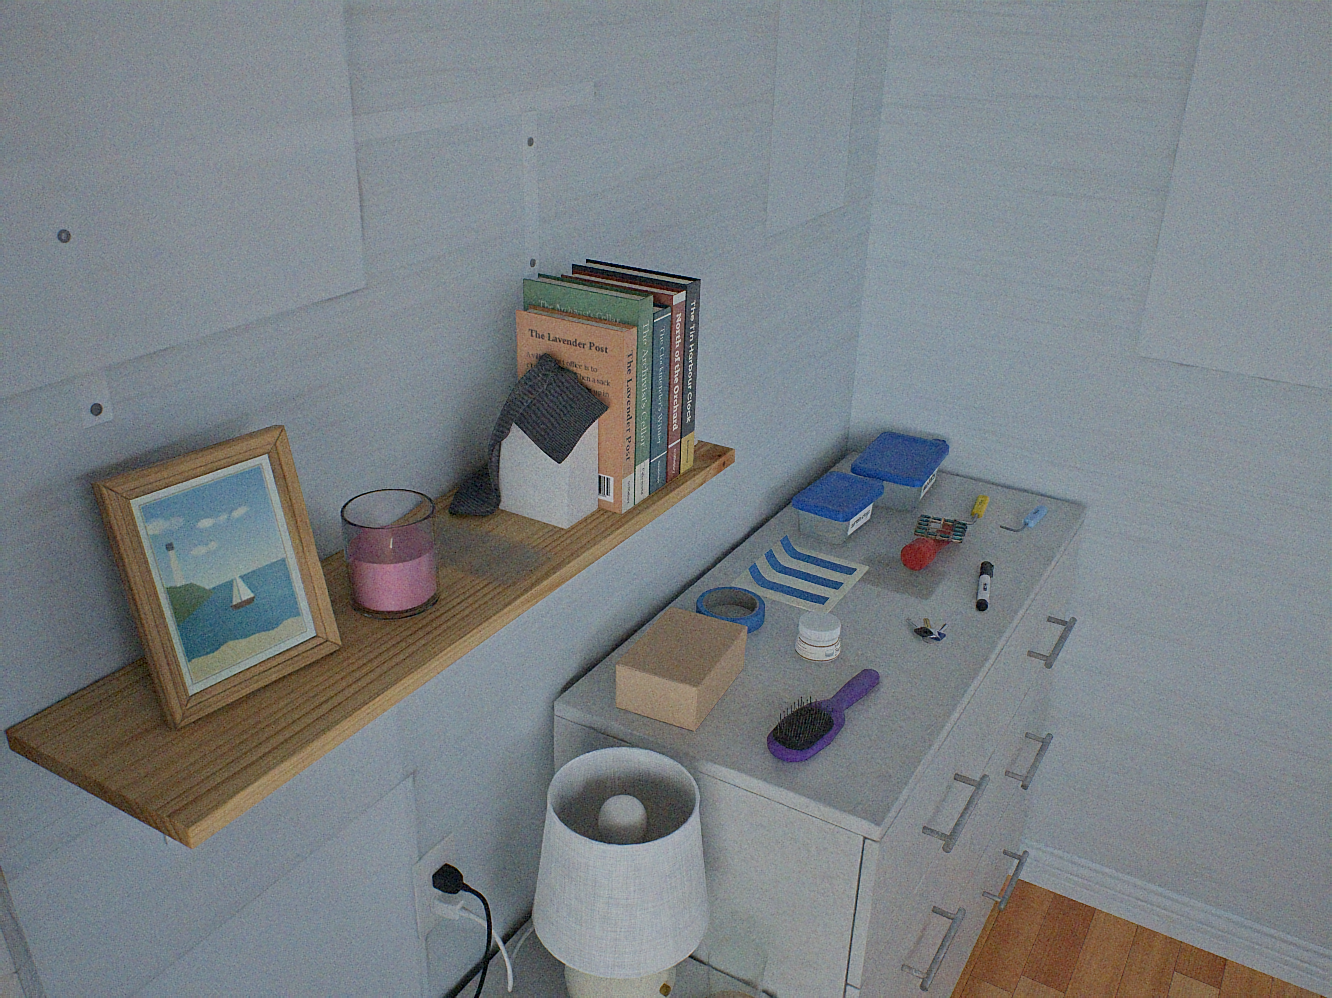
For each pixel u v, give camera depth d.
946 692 1.580
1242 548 2.024
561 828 1.311
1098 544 2.152
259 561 0.924
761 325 1.859
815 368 2.099
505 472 1.210
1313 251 1.812
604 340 1.159
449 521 1.203
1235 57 1.774
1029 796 2.385
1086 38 1.869
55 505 0.869
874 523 2.034
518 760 1.534
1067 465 2.130
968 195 2.051
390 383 1.150
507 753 1.506
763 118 1.695
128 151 0.852
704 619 1.602
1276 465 1.949
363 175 1.054
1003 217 2.033
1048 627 2.060
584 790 1.453
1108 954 2.301
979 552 1.947
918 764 1.440
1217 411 1.966
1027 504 2.119
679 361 1.256
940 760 1.530
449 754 1.393
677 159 1.516
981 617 1.759
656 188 1.489
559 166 1.302
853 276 2.152
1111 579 2.163
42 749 0.856
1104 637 2.210
